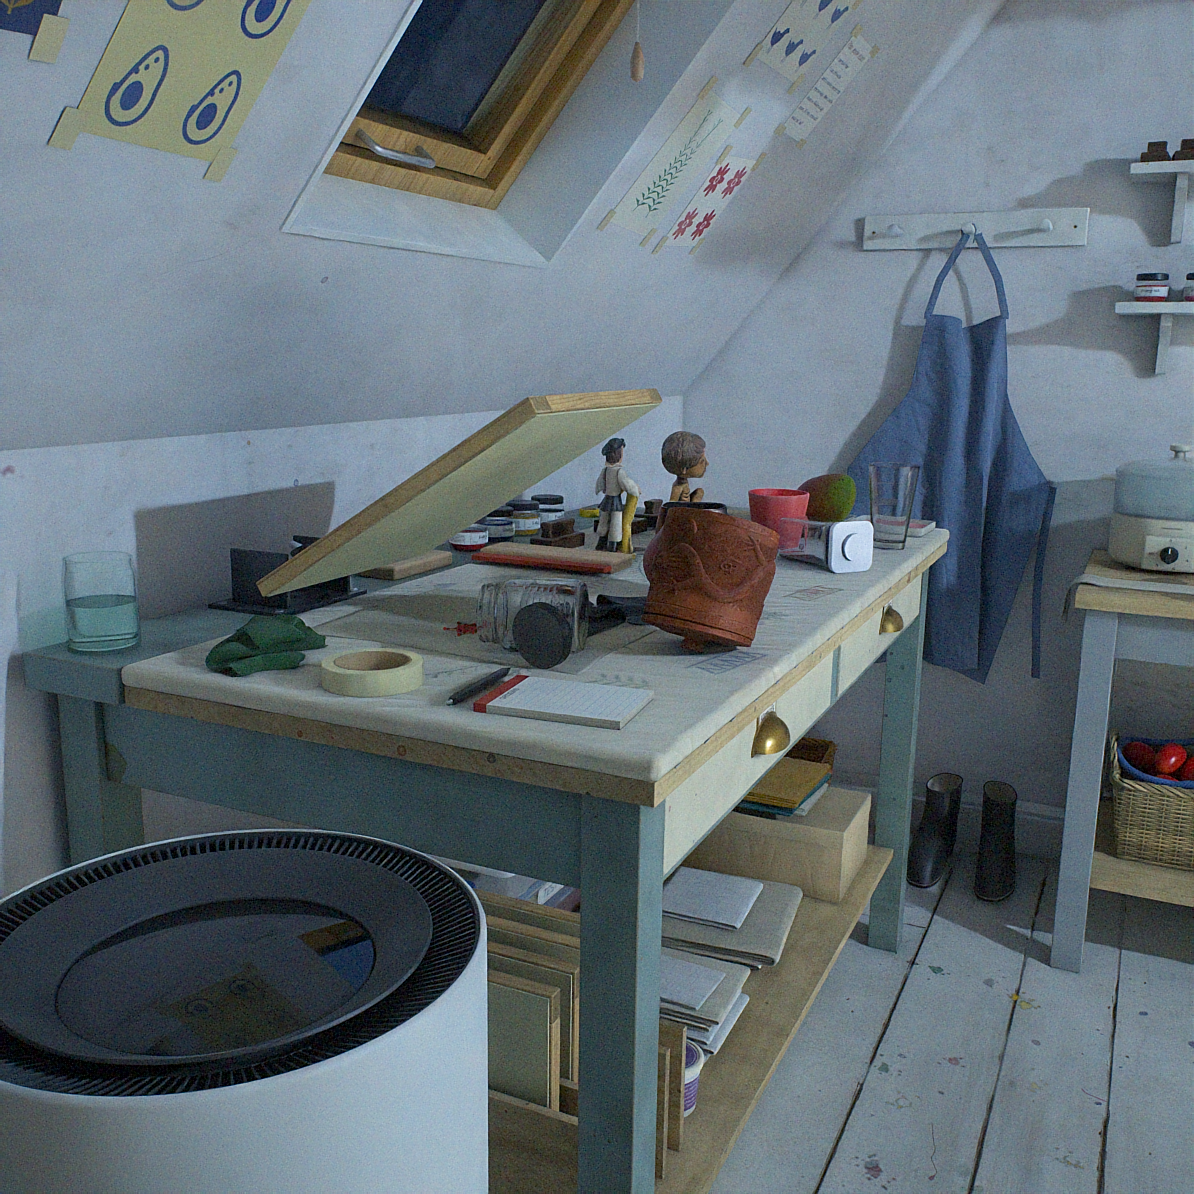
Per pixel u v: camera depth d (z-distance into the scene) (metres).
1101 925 2.568
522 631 1.271
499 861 1.144
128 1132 0.416
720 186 2.218
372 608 1.545
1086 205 2.626
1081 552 2.760
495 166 1.901
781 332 2.973
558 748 1.039
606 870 1.081
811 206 2.707
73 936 0.550
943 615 2.862
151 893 0.590
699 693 1.190
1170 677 2.726
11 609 1.332
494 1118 1.316
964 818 2.977
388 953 0.539
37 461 1.343
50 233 1.117
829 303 2.909
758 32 1.862
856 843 2.238
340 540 1.339
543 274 1.954
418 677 1.193
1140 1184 1.773
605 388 2.619
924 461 2.839
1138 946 2.481
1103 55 2.561
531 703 1.118
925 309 2.813
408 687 1.179
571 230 1.899
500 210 1.947
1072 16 2.573
